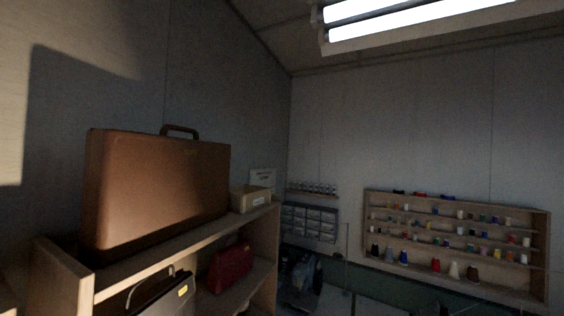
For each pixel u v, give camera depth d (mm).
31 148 424
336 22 644
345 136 1611
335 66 1602
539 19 985
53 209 458
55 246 390
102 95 535
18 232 413
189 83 797
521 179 1139
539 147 1111
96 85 522
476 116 1241
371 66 1540
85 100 503
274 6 993
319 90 1730
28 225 425
